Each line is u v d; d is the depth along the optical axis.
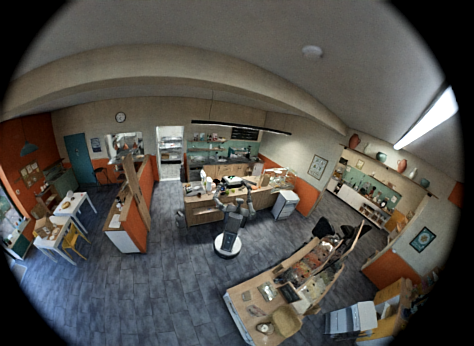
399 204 2.051
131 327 0.564
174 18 0.252
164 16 0.226
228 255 1.985
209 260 2.046
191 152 4.232
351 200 4.007
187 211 2.403
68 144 1.976
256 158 5.205
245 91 0.919
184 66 0.593
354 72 0.345
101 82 0.434
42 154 1.134
